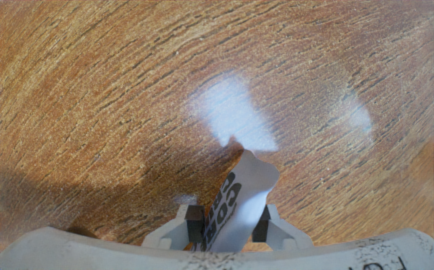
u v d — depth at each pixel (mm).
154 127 136
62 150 129
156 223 145
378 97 154
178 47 130
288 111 146
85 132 130
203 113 139
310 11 137
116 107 131
